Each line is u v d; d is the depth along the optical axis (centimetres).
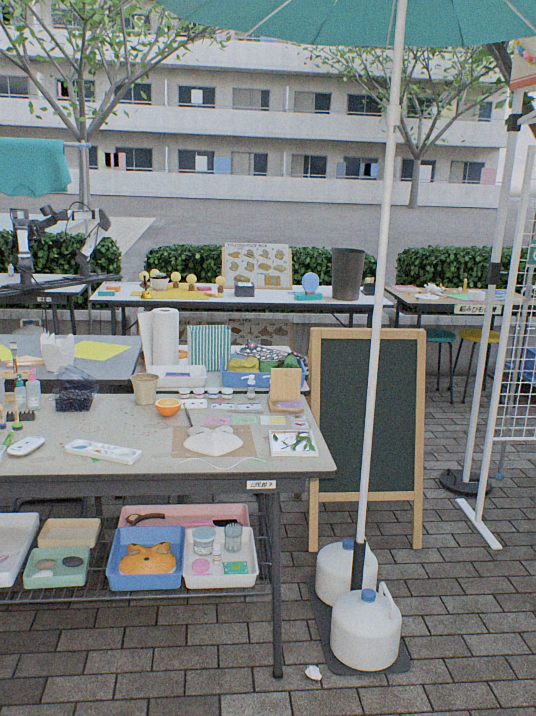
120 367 232.2
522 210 241.3
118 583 180.7
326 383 251.8
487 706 183.5
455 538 268.0
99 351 250.1
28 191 398.6
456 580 240.5
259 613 217.8
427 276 467.7
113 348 253.9
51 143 392.2
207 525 216.9
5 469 161.0
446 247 487.0
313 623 214.1
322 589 223.0
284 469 166.8
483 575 243.7
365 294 408.9
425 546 261.1
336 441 253.2
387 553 255.3
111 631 207.0
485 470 271.6
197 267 450.0
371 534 268.3
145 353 241.1
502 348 256.5
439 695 186.7
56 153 393.3
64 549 195.6
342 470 254.0
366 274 465.0
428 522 279.3
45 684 185.5
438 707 182.5
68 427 187.9
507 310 252.1
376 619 193.6
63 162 394.4
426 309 398.8
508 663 200.5
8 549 197.2
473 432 305.8
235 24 207.4
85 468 163.1
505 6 197.3
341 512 284.7
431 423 391.3
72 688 184.0
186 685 186.6
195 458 170.7
